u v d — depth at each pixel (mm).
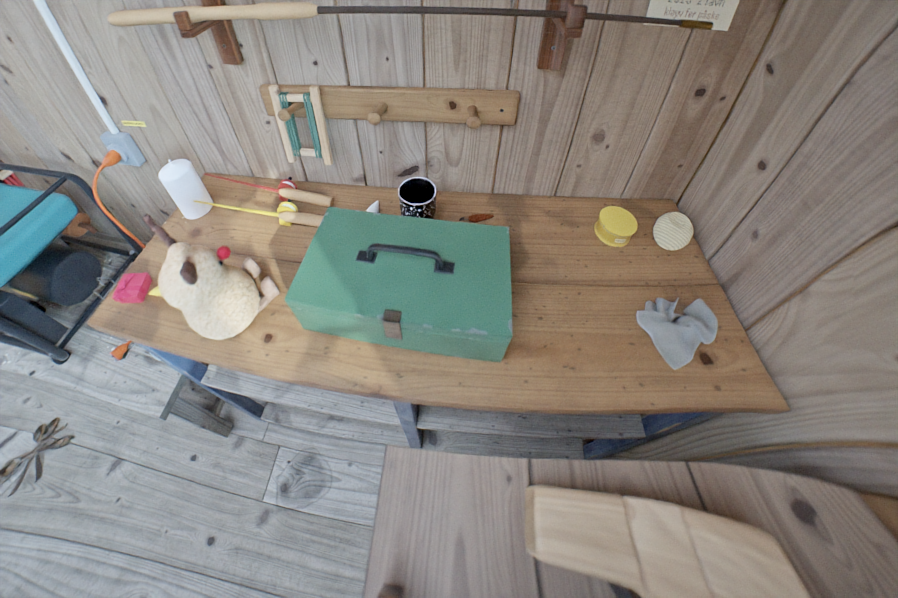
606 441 762
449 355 475
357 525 797
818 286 366
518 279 575
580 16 409
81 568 742
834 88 363
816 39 387
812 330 366
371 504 839
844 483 332
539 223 674
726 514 300
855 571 280
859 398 319
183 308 426
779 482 316
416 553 293
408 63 593
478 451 908
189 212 695
